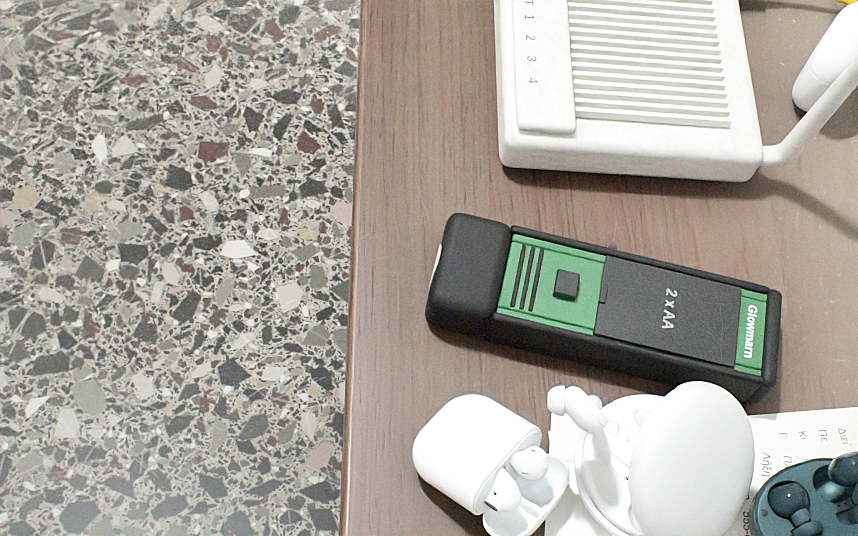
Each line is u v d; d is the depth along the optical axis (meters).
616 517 0.453
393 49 0.580
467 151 0.555
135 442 1.343
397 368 0.496
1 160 1.504
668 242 0.544
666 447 0.425
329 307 1.458
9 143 1.518
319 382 1.407
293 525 1.318
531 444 0.461
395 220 0.532
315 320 1.447
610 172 0.550
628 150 0.535
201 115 1.575
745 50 0.573
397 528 0.462
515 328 0.490
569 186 0.553
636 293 0.500
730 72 0.562
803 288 0.541
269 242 1.493
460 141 0.558
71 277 1.435
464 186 0.545
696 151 0.538
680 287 0.505
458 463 0.449
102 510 1.301
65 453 1.327
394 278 0.517
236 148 1.556
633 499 0.428
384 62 0.576
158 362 1.394
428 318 0.500
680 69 0.558
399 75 0.573
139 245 1.468
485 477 0.443
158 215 1.492
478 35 0.591
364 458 0.475
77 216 1.477
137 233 1.476
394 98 0.566
